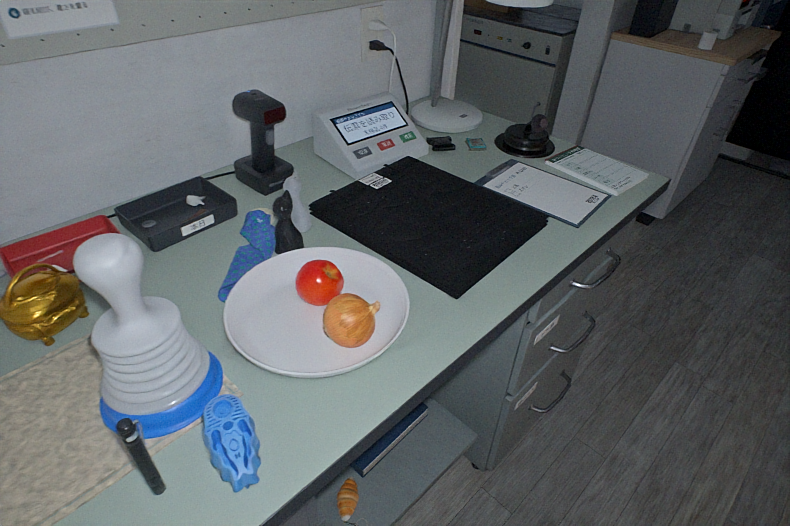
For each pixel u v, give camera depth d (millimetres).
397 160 1117
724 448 1516
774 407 1641
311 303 727
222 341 701
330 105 1256
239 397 627
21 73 783
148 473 500
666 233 2429
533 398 1303
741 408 1634
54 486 529
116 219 929
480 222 911
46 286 666
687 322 1943
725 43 2082
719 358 1802
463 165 1145
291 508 538
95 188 942
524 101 2641
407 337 718
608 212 1004
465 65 2808
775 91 2776
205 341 700
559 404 1622
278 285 782
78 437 574
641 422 1579
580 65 2296
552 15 2641
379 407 623
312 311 740
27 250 828
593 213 995
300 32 1100
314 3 1055
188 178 1069
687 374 1739
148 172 1000
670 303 2028
